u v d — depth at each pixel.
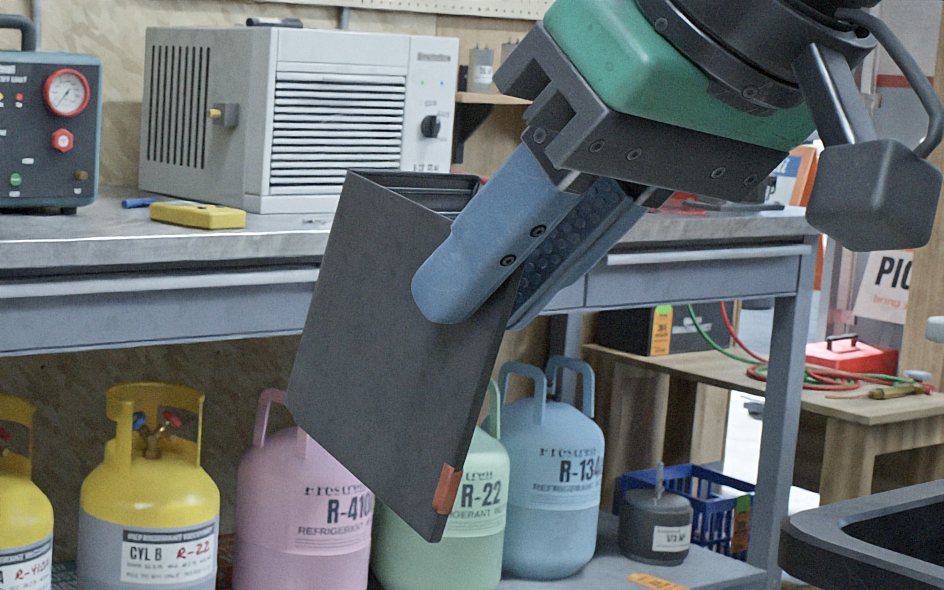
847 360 4.763
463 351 0.417
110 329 2.063
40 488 2.792
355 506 2.487
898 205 0.303
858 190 0.307
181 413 2.938
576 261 0.407
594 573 2.885
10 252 1.917
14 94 2.144
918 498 0.750
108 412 2.344
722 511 3.299
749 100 0.348
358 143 2.447
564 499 2.784
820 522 0.701
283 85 2.350
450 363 0.422
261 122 2.350
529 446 2.783
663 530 2.927
